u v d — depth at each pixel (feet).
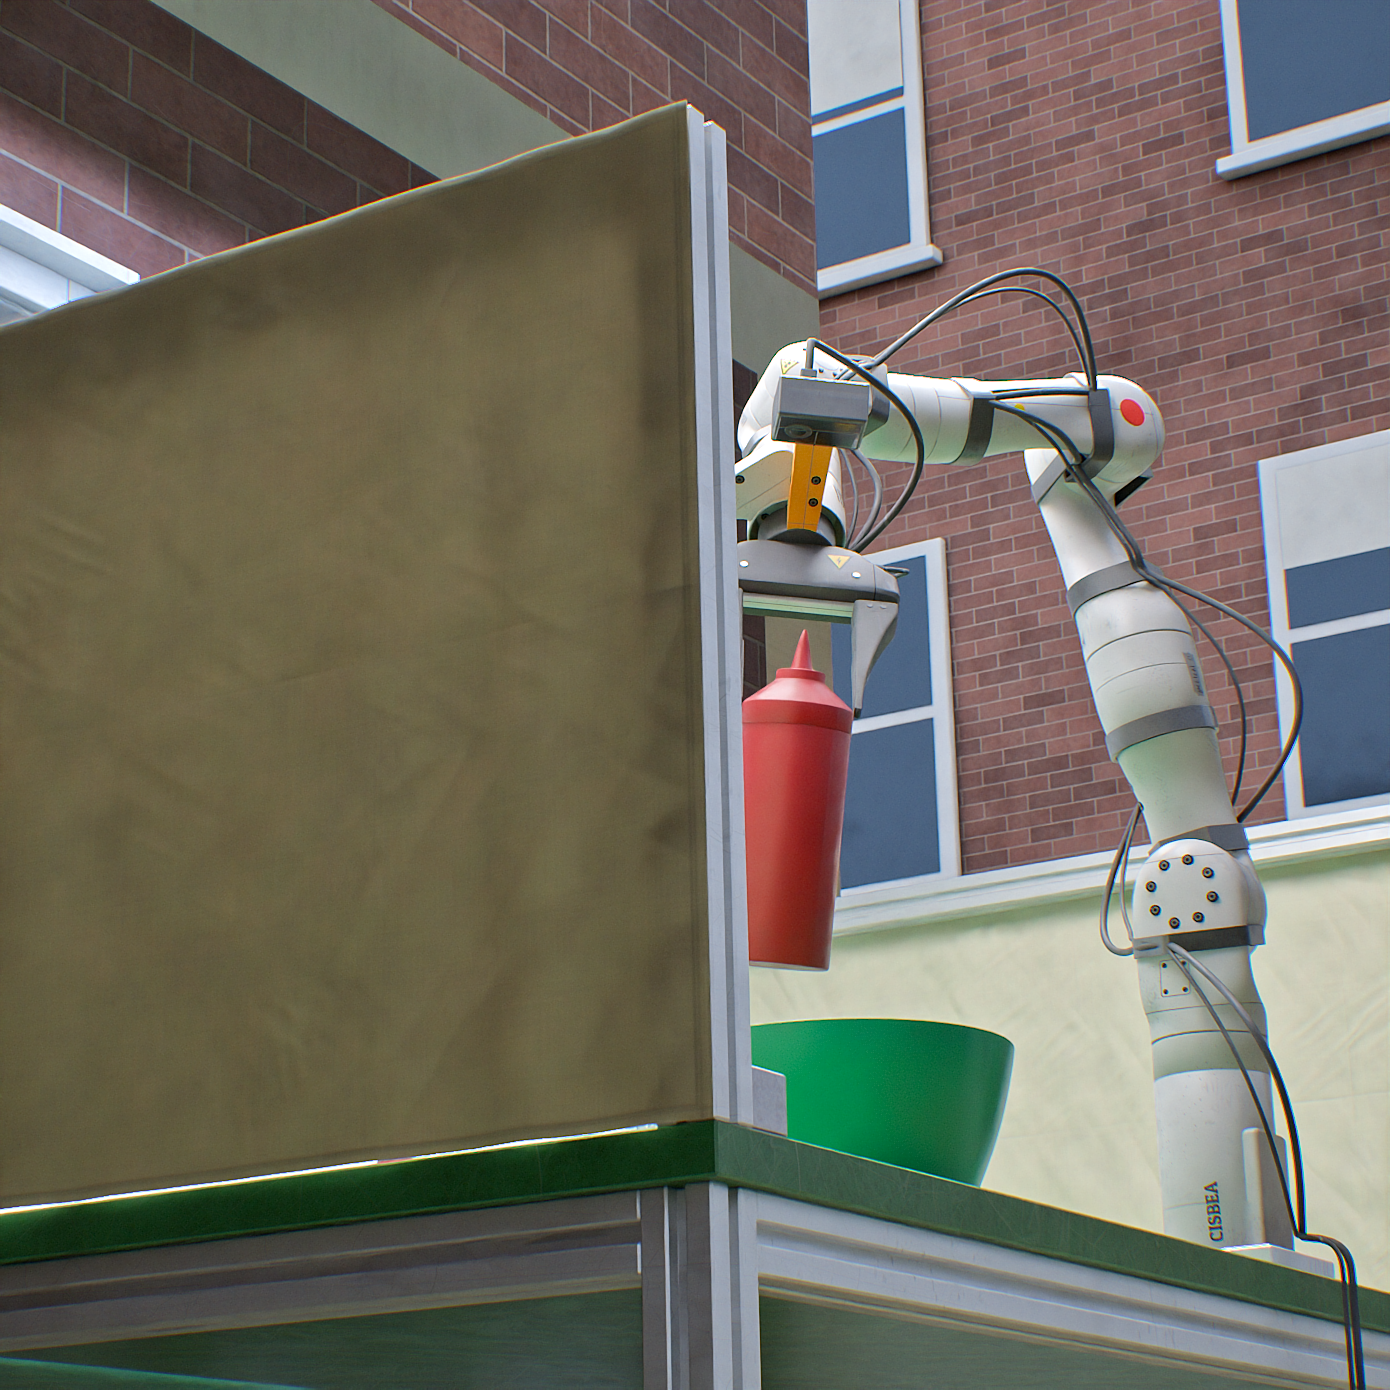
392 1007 5.923
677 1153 5.518
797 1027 6.622
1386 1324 8.152
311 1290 5.926
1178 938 8.044
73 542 6.695
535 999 5.743
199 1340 7.795
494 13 14.537
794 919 7.092
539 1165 5.672
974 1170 6.793
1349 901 11.242
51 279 11.762
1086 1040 11.677
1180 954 7.981
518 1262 5.685
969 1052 6.717
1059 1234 6.585
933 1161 6.676
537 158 6.249
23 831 6.558
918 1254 6.111
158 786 6.389
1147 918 8.141
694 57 16.091
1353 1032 11.116
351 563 6.253
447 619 6.092
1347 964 11.191
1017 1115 11.757
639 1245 5.556
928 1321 6.352
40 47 11.781
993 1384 9.422
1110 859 11.641
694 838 5.642
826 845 7.149
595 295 6.090
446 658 6.069
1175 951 8.012
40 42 11.787
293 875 6.139
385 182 13.537
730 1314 5.479
